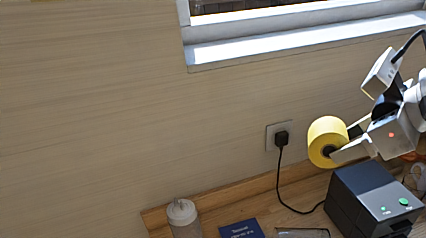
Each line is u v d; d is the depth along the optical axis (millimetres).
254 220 813
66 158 589
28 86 481
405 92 368
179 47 541
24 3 416
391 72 348
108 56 501
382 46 754
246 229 791
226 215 851
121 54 508
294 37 689
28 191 601
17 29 431
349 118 889
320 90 763
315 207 866
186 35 638
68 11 441
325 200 830
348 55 725
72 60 483
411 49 807
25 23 430
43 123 528
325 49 684
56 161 584
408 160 1000
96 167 631
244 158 810
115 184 682
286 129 792
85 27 462
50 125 535
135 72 537
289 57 656
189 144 698
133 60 522
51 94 503
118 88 543
